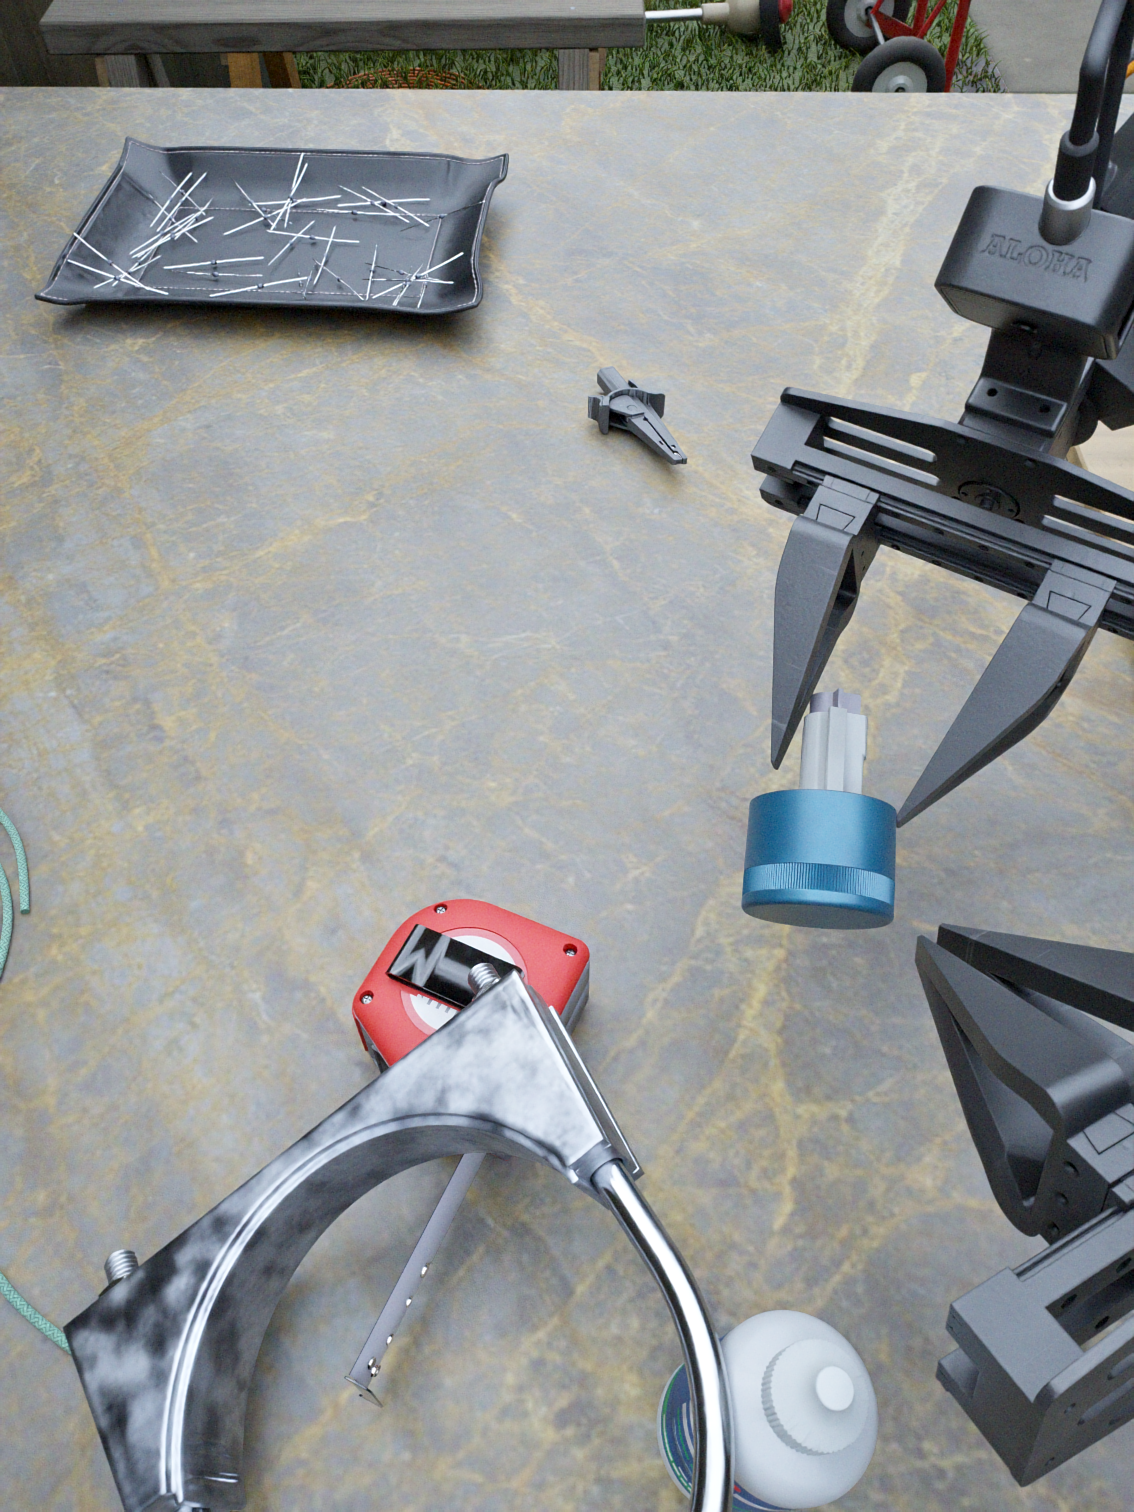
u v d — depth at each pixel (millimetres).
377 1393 347
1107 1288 252
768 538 580
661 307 710
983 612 547
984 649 532
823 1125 396
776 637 374
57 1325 359
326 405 650
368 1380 330
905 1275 366
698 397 653
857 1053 412
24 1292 364
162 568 568
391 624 544
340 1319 359
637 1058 411
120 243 739
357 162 779
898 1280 365
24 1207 381
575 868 460
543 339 689
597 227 769
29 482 609
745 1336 283
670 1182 385
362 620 546
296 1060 411
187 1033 418
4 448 627
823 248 752
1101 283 277
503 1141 323
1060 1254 237
